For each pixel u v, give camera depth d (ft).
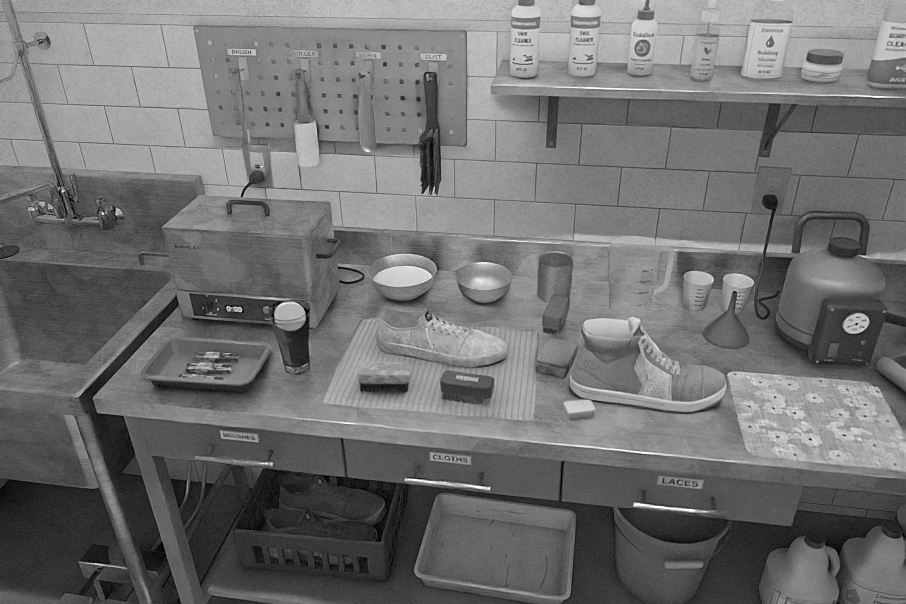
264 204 5.400
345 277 6.287
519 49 4.865
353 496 6.837
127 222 6.536
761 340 5.397
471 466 4.797
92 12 5.802
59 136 6.380
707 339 5.393
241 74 5.757
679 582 5.894
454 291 6.062
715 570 6.433
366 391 4.894
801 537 5.818
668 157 5.626
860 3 4.926
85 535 7.690
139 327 5.634
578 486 4.737
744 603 6.144
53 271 6.631
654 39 4.870
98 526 7.793
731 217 5.786
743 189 5.658
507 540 6.725
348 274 6.333
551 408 4.752
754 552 6.595
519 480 4.792
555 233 6.095
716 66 5.197
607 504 4.775
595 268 6.128
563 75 5.025
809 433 4.509
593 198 5.888
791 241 5.806
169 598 6.949
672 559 5.710
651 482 4.622
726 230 5.846
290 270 5.296
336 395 4.866
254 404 4.820
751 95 4.616
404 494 6.974
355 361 5.196
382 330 5.194
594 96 4.773
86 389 4.997
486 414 4.695
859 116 5.260
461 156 5.888
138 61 5.919
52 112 6.274
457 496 6.950
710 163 5.598
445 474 4.870
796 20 5.038
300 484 7.021
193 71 5.887
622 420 4.643
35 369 7.056
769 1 5.006
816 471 4.255
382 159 6.009
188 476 7.512
